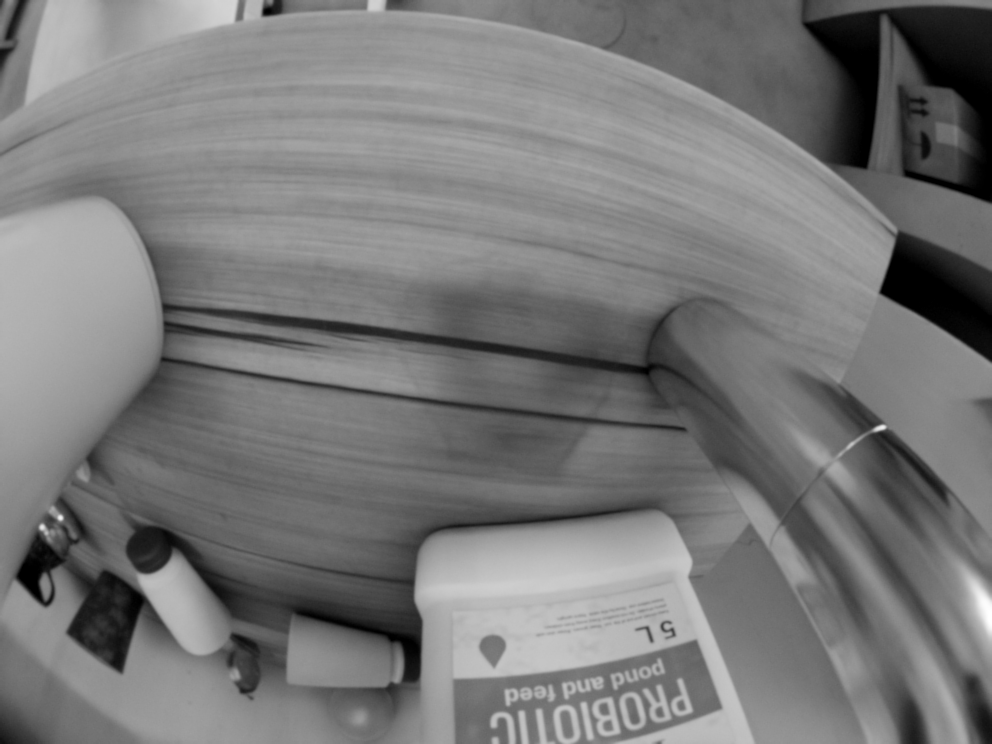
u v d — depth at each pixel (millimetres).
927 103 317
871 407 512
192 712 224
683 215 128
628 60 100
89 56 99
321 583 224
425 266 131
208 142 96
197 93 85
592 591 158
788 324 155
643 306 145
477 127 109
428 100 103
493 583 161
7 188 62
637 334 151
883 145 460
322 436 163
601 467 187
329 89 96
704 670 114
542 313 144
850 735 246
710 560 255
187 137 93
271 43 83
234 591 234
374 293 134
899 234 462
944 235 337
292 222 117
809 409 77
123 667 179
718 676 112
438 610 153
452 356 149
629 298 143
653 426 181
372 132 106
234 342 136
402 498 186
